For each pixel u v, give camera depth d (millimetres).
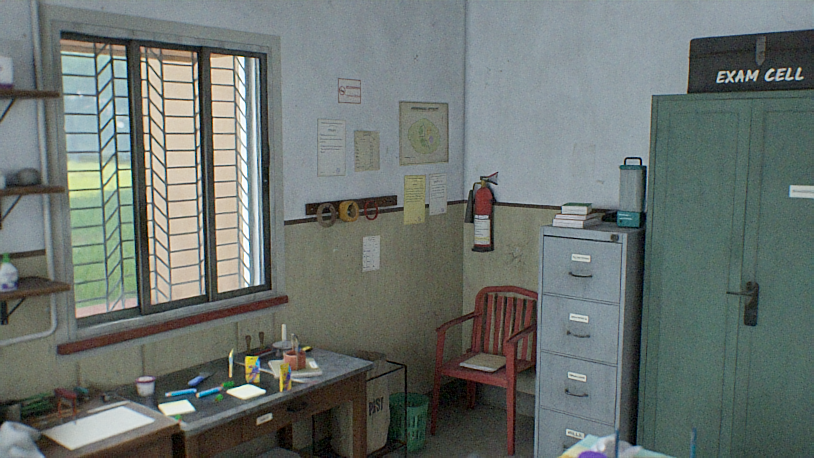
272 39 3481
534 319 4613
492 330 4819
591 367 3712
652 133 3522
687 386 3536
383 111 4154
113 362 2976
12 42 2575
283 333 3551
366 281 4158
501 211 4687
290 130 3620
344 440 3765
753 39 3263
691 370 3517
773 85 3234
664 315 3573
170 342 3179
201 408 2767
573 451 2394
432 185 4573
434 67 4492
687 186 3444
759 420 3345
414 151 4403
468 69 4738
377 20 4052
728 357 3403
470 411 4784
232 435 2771
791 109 3139
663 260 3549
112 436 2413
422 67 4400
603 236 3602
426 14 4388
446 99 4616
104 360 2945
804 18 3522
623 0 4062
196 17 3149
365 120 4042
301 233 3734
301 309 3777
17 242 2643
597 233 3621
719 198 3359
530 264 4592
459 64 4695
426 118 4469
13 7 2568
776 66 3220
